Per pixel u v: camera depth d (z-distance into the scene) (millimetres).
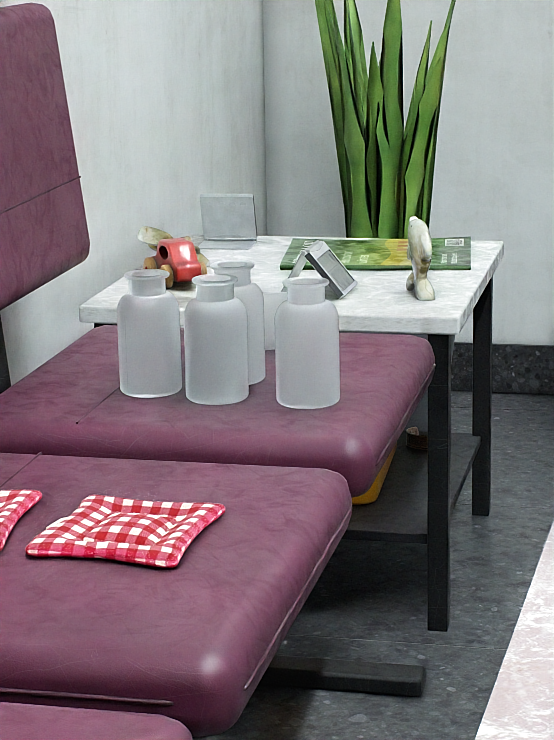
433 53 3652
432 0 3627
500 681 628
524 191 3678
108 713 1240
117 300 2568
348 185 3402
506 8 3600
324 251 2594
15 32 2168
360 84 3518
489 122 3660
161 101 3035
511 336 3754
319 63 3706
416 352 2221
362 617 2613
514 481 3205
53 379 2108
